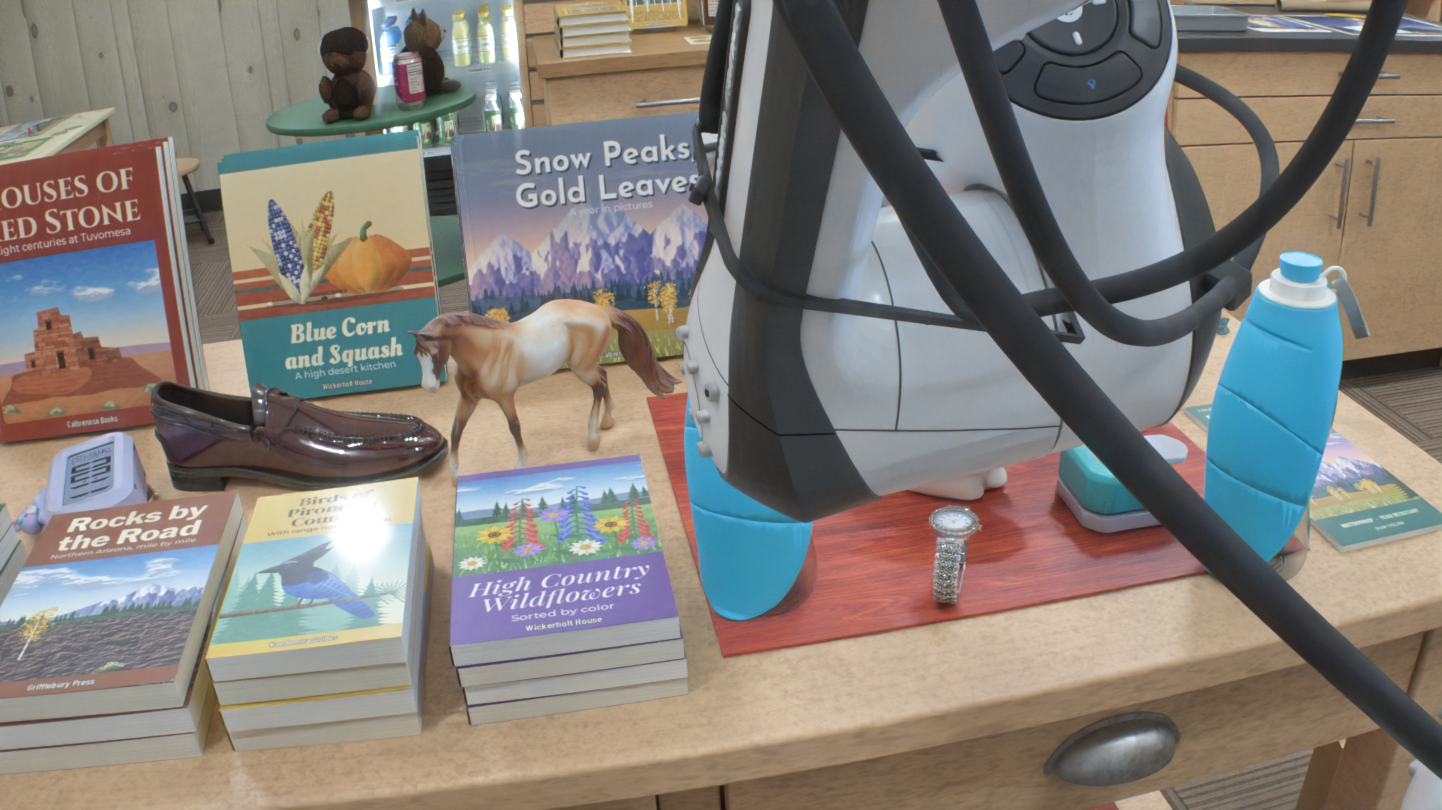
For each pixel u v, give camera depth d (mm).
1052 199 347
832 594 775
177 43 4539
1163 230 358
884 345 357
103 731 622
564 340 915
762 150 287
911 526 846
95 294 1009
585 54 2250
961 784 754
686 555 830
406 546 717
